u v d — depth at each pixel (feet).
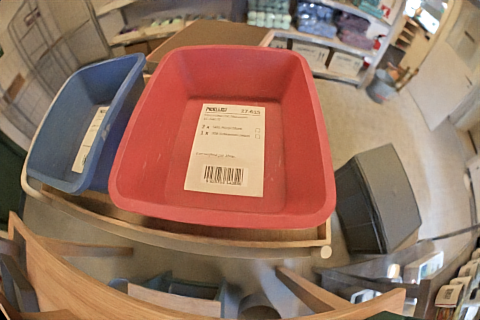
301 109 0.970
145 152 0.862
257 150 1.176
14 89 1.792
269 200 1.035
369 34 4.675
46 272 0.503
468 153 4.732
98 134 0.737
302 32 4.298
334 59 4.933
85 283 0.577
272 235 0.954
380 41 4.760
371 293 2.012
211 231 0.957
